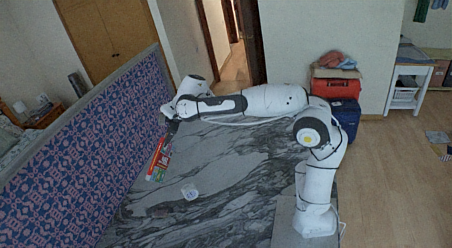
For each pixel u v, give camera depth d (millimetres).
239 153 1600
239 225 1165
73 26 2580
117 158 1376
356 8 1911
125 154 1450
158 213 1269
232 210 1248
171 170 1571
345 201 1914
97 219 1185
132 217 1294
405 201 1758
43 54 2986
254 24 3160
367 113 2668
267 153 1555
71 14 2463
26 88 2964
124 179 1434
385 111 2662
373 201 1844
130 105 1491
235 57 5051
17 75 2800
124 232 1212
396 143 2316
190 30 3118
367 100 2550
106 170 1281
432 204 1659
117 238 1183
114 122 1349
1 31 2474
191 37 3160
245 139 1705
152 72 1714
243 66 4575
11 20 2591
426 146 2182
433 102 2747
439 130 2319
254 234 1110
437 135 2245
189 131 1895
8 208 711
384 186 1935
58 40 2769
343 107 2123
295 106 667
